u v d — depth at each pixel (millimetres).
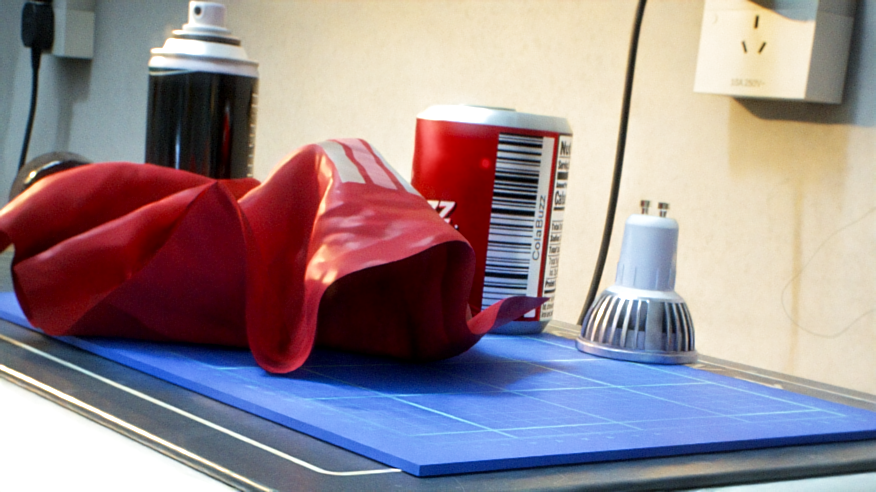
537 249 628
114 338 520
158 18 1511
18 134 1798
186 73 690
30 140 1772
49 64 1718
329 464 378
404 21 1197
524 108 1094
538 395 491
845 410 524
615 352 590
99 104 1626
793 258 913
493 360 558
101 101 1622
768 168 924
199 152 698
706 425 467
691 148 971
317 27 1293
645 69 998
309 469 370
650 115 997
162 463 382
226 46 698
